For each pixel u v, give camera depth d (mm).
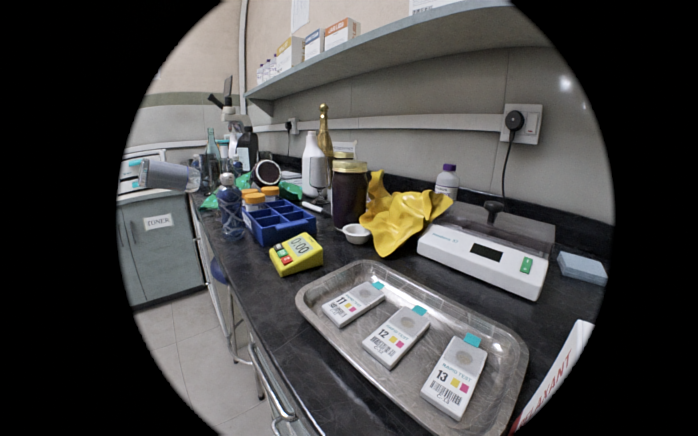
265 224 421
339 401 154
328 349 198
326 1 899
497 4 303
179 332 1141
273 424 343
